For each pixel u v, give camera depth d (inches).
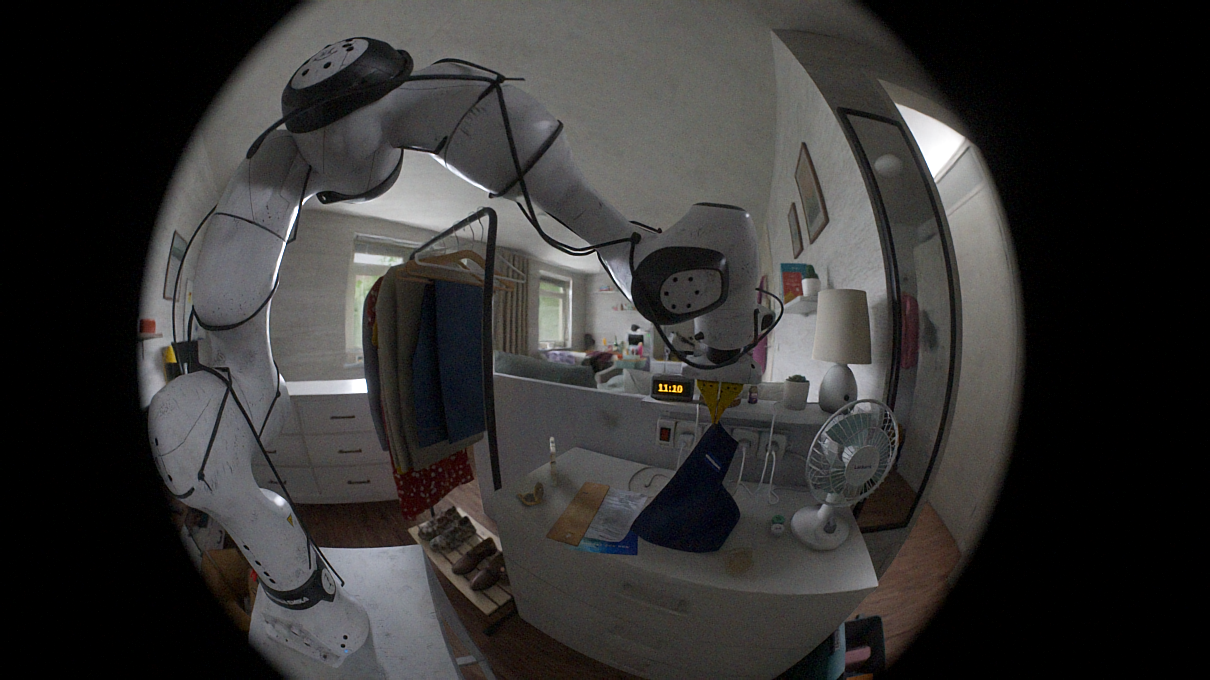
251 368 4.19
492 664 15.51
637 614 14.22
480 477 53.09
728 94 30.14
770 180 57.11
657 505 17.30
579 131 50.27
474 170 7.17
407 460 24.88
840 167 15.62
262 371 4.78
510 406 44.87
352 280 81.35
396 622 6.20
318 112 2.29
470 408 31.22
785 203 48.01
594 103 40.04
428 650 5.20
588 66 29.15
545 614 21.01
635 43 22.45
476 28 16.78
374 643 3.90
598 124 47.39
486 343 25.00
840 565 7.46
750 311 10.74
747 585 10.03
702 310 9.90
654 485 25.43
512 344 152.52
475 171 7.21
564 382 41.68
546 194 9.90
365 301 28.60
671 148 54.15
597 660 17.03
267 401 5.04
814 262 34.68
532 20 17.27
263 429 4.49
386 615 6.35
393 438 24.21
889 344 12.72
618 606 15.25
